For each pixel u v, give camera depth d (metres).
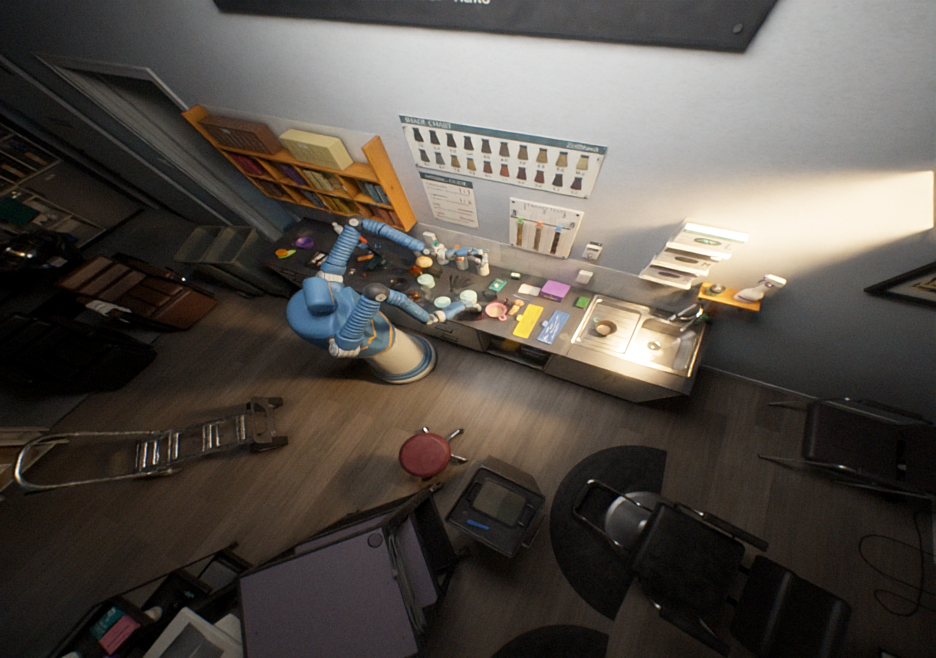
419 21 0.931
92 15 1.402
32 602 2.190
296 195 2.164
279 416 2.729
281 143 1.794
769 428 2.432
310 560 1.377
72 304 3.507
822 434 2.009
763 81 0.802
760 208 1.130
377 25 1.009
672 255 1.452
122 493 2.503
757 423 2.455
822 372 2.051
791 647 1.274
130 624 1.461
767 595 1.458
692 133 0.976
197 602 1.698
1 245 2.694
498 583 2.078
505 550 1.535
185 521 2.376
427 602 1.563
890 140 0.822
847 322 1.525
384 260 2.310
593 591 2.020
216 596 1.670
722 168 1.045
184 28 1.290
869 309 1.396
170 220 4.117
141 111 2.230
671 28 0.751
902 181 0.898
